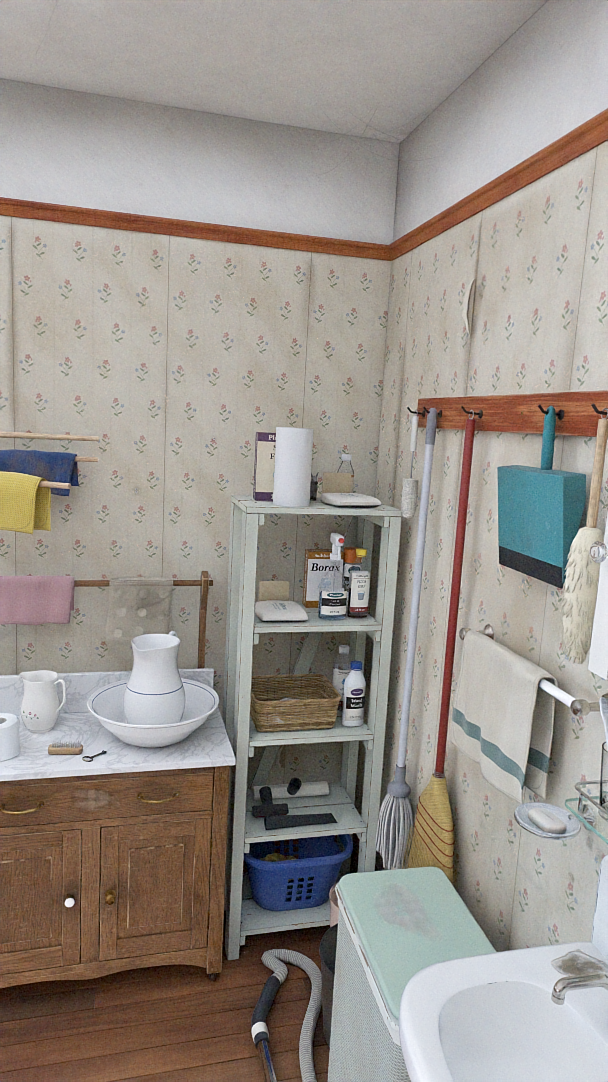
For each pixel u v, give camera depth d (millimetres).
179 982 2221
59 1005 2115
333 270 2391
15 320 2186
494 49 1767
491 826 1743
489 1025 1223
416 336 2220
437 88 1982
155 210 2229
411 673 2100
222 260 2301
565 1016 1189
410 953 1507
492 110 1784
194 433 2371
